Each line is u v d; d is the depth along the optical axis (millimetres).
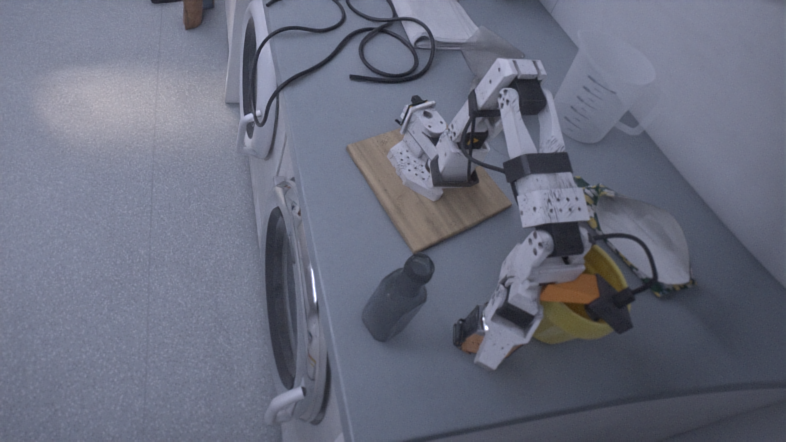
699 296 593
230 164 1725
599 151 775
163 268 1395
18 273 1307
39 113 1760
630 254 610
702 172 727
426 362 496
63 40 2077
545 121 482
